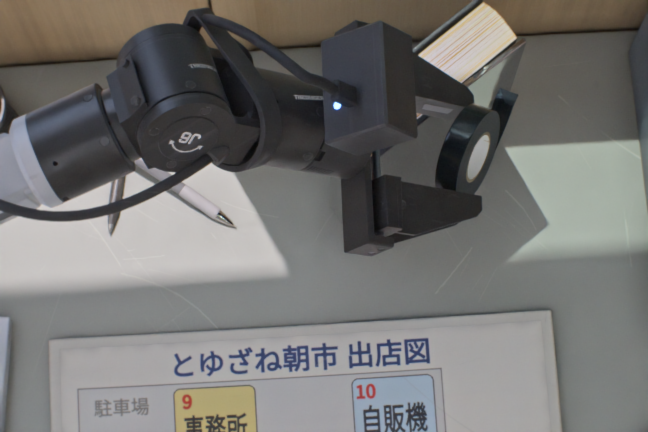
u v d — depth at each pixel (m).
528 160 1.427
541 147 1.430
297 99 0.959
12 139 0.924
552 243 1.407
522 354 1.374
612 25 1.457
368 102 0.916
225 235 1.409
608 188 1.420
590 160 1.427
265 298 1.394
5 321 1.376
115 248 1.405
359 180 0.999
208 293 1.395
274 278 1.398
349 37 0.936
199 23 0.974
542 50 1.455
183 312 1.390
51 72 1.449
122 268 1.401
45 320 1.388
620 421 1.364
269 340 1.377
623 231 1.410
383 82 0.913
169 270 1.400
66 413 1.360
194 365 1.371
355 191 1.001
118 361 1.372
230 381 1.368
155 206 1.416
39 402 1.369
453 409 1.361
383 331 1.379
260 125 0.938
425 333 1.379
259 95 0.938
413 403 1.363
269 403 1.363
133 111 0.910
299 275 1.399
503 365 1.371
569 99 1.442
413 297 1.394
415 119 0.929
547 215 1.414
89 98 0.923
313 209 1.415
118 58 0.952
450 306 1.392
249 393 1.365
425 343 1.377
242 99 0.951
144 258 1.403
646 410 1.367
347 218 1.004
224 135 0.931
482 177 1.087
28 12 1.341
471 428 1.357
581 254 1.404
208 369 1.371
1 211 0.934
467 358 1.373
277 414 1.360
